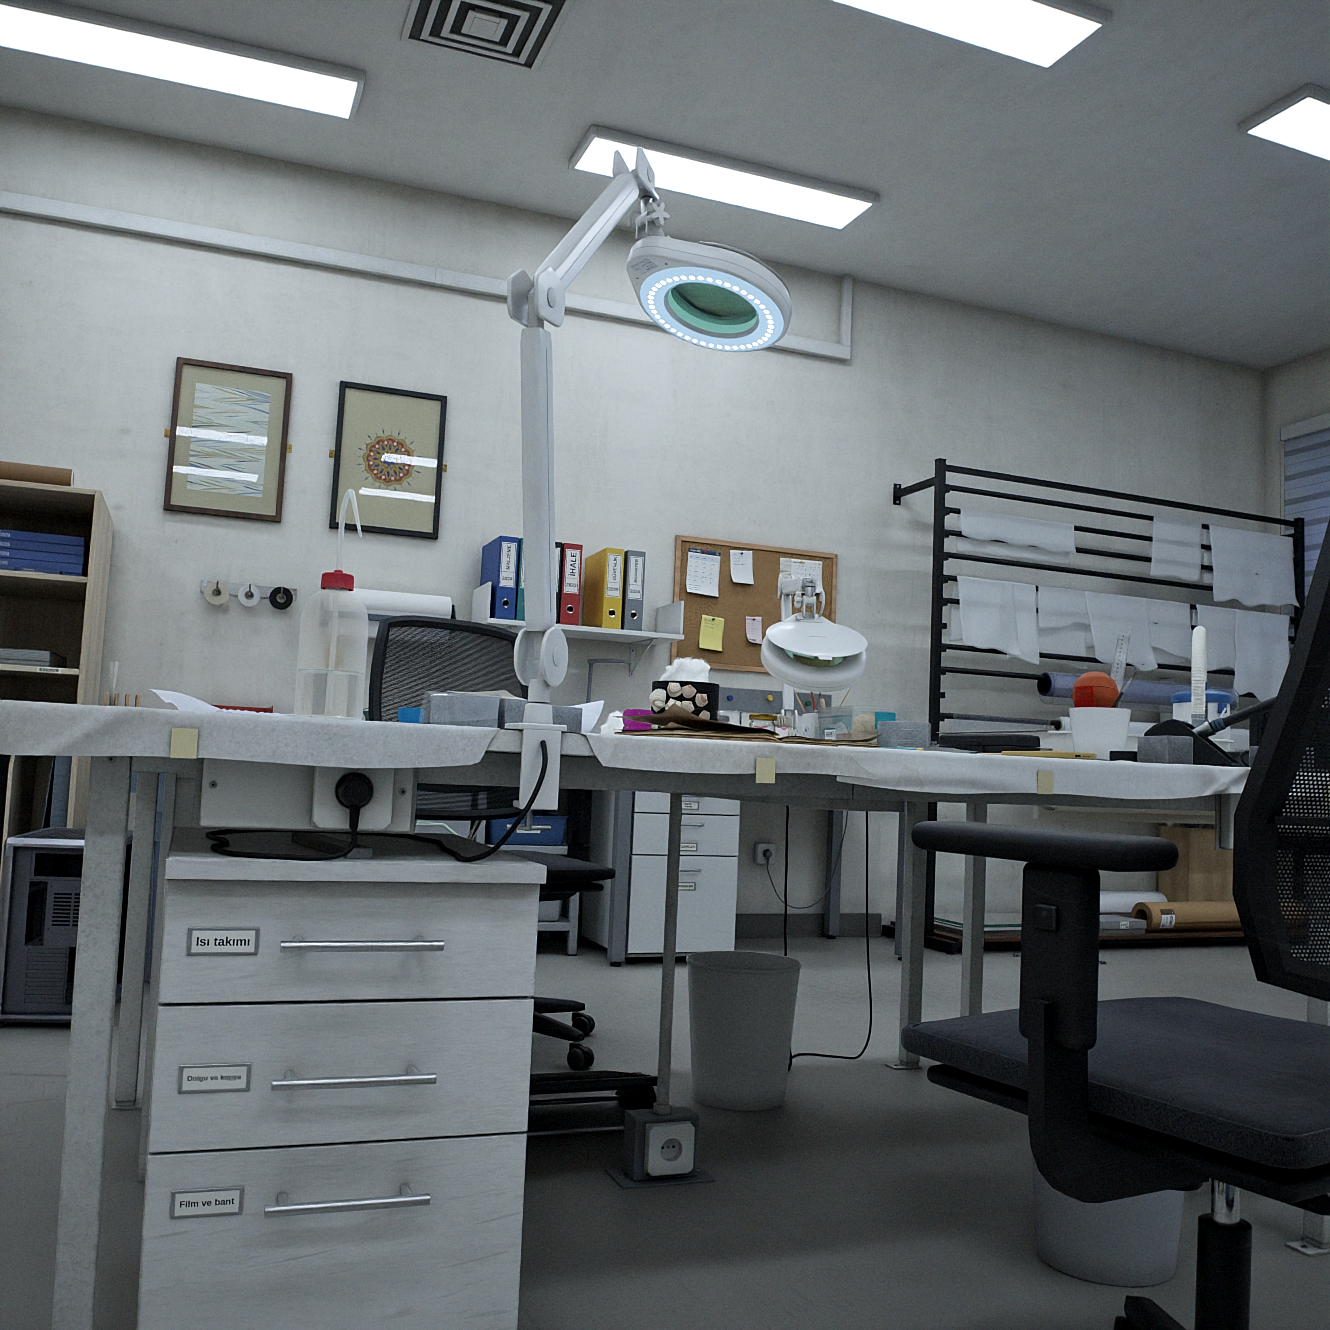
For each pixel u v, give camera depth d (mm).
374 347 4766
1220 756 1811
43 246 4345
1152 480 6176
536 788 1315
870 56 3826
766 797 1800
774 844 5218
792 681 2519
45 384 4321
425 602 4626
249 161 4632
